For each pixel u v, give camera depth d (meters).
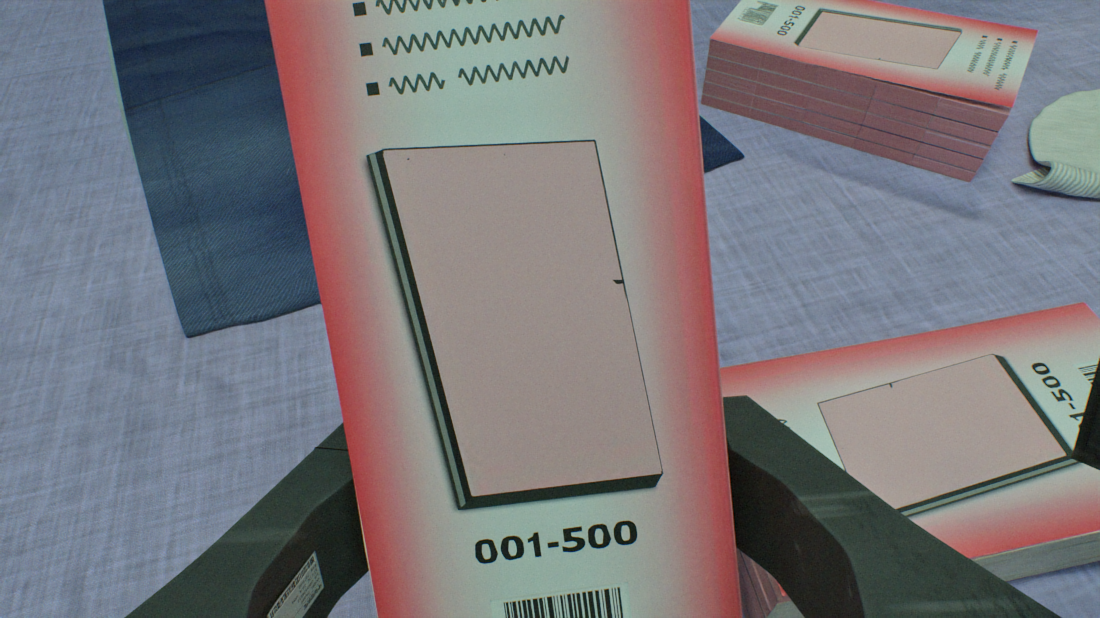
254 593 0.120
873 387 0.236
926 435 0.224
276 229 0.363
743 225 0.348
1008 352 0.243
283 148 0.406
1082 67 0.413
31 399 0.307
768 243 0.339
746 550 0.150
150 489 0.276
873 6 0.390
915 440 0.223
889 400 0.232
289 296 0.332
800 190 0.361
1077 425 0.224
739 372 0.241
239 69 0.464
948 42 0.361
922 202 0.350
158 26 0.507
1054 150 0.362
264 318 0.326
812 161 0.375
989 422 0.226
